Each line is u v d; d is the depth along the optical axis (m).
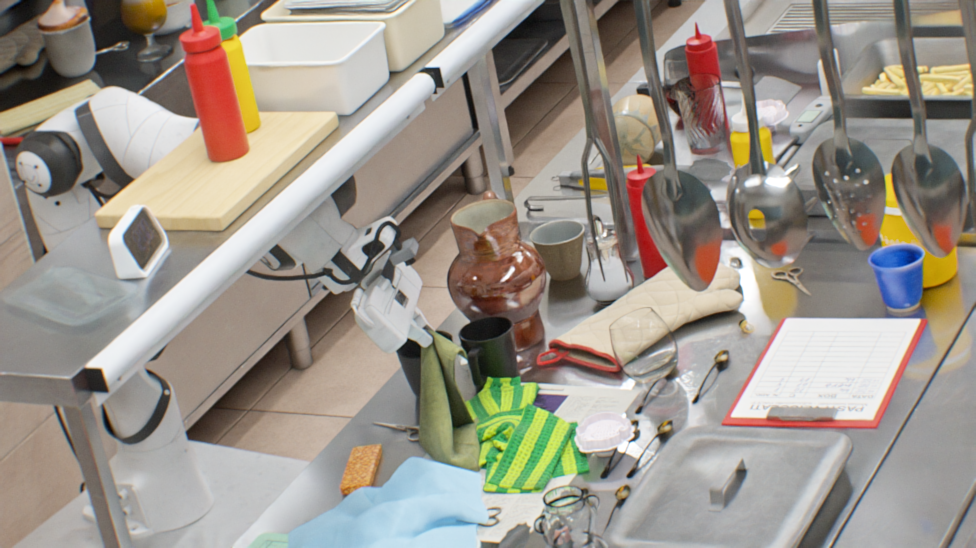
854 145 2.027
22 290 3.169
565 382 3.928
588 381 3.918
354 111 3.520
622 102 4.580
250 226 3.228
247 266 3.239
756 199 2.071
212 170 3.357
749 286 4.112
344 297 6.447
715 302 4.020
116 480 4.132
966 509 3.415
